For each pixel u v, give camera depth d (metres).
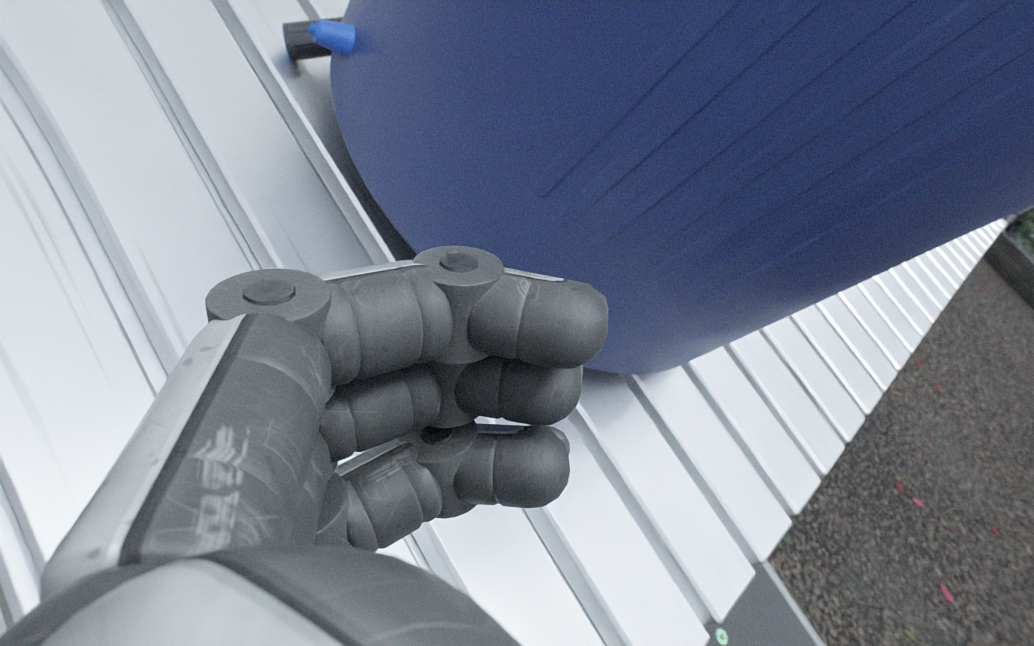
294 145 0.262
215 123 0.245
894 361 0.478
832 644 1.354
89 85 0.224
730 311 0.228
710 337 0.250
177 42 0.257
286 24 0.278
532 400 0.103
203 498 0.052
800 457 0.341
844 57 0.145
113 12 0.263
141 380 0.181
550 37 0.171
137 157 0.219
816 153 0.164
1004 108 0.148
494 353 0.096
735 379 0.347
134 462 0.056
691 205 0.184
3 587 0.155
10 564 0.156
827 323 0.449
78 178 0.207
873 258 0.205
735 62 0.152
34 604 0.155
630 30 0.159
